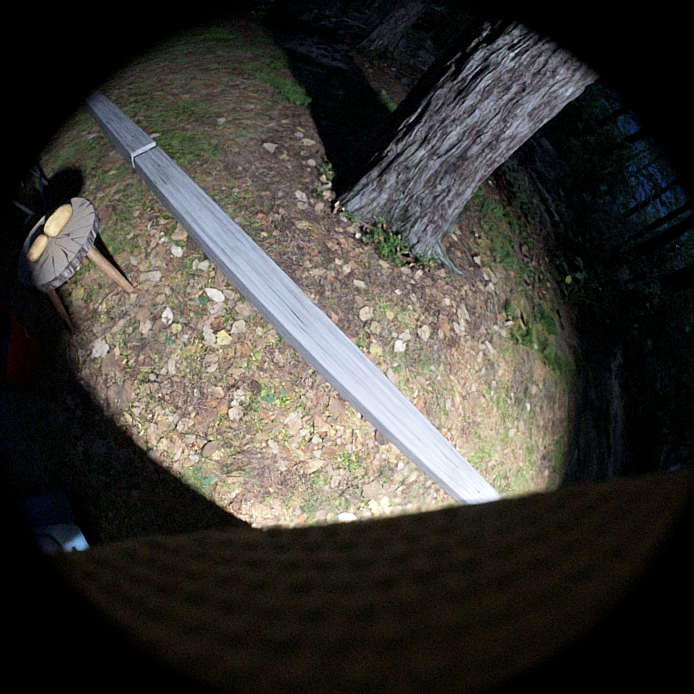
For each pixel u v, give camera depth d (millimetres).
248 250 854
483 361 1336
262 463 791
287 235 1032
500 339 1455
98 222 424
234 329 859
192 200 799
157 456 650
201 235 792
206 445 729
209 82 1085
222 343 830
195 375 769
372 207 1153
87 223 391
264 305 841
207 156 956
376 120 1645
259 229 985
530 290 1828
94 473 525
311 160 1208
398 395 959
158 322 747
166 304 771
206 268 860
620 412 2742
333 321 1022
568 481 1561
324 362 874
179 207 772
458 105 627
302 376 922
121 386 646
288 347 927
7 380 294
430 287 1297
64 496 383
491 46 357
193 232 810
